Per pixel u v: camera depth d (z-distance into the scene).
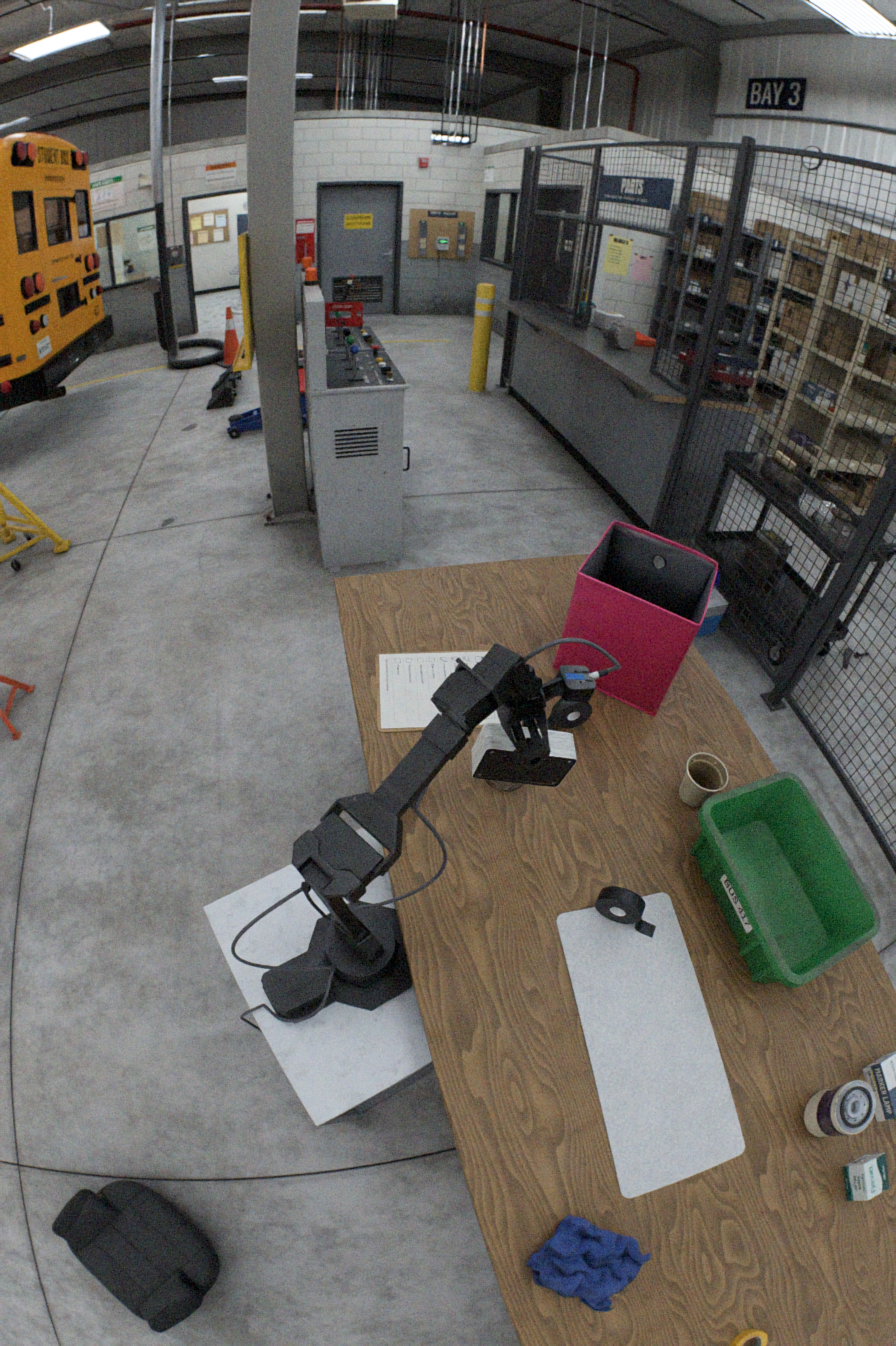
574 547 3.172
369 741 1.142
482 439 4.164
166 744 2.057
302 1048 0.825
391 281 7.291
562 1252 0.490
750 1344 0.330
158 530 3.093
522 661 0.708
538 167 3.363
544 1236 0.533
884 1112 0.580
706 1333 0.369
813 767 2.168
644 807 1.068
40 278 2.994
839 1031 0.729
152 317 6.495
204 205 8.538
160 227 4.584
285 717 2.198
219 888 1.685
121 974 1.429
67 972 1.391
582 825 1.036
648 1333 0.389
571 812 1.055
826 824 0.898
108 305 6.100
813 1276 0.402
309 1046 0.829
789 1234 0.477
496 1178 0.602
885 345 3.179
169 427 4.242
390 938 0.909
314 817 1.905
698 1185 0.573
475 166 6.006
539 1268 0.474
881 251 2.262
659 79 5.857
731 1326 0.369
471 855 0.983
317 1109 0.752
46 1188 0.875
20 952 1.395
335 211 6.254
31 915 1.494
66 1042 1.232
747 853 0.993
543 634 1.399
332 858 0.632
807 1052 0.711
